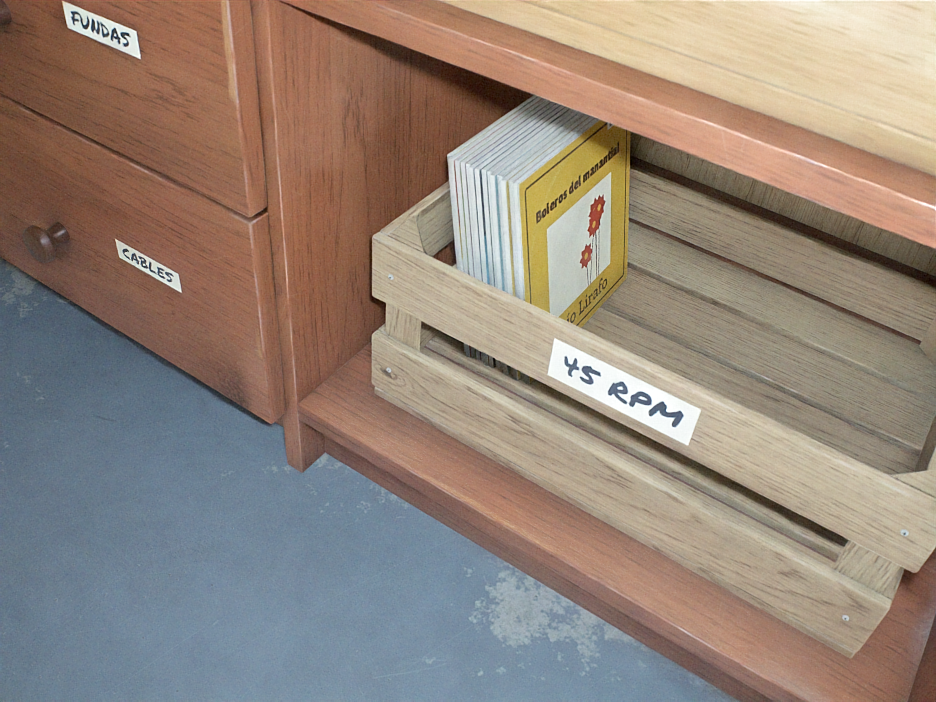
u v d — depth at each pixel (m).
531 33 0.452
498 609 0.697
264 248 0.613
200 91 0.543
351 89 0.599
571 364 0.580
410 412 0.719
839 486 0.511
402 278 0.629
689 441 0.558
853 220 0.936
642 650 0.680
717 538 0.592
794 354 0.797
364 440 0.697
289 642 0.663
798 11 0.374
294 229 0.614
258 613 0.679
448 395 0.672
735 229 0.861
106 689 0.625
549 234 0.696
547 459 0.647
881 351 0.809
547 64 0.428
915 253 0.917
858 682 0.577
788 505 0.541
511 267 0.680
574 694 0.650
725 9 0.391
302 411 0.720
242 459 0.786
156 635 0.659
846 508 0.517
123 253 0.706
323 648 0.662
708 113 0.404
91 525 0.724
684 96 0.414
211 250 0.632
